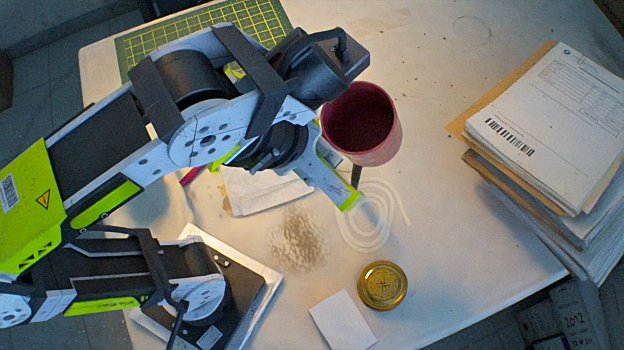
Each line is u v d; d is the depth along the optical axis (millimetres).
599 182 621
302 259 746
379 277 712
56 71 1803
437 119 851
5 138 1673
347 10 960
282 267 741
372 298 699
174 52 305
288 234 762
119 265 468
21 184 299
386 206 779
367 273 715
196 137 297
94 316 1399
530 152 667
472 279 730
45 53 1848
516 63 908
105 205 302
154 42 927
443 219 772
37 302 365
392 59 906
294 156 426
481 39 932
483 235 760
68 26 1837
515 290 721
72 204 288
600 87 719
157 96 292
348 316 678
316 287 728
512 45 928
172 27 943
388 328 701
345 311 681
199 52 317
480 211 777
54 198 290
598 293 1022
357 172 705
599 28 962
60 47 1858
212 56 340
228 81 360
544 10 977
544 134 682
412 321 705
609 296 968
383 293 702
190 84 293
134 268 482
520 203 681
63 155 304
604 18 978
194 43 319
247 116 309
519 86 742
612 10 1066
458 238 759
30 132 1682
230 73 476
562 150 660
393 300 698
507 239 757
